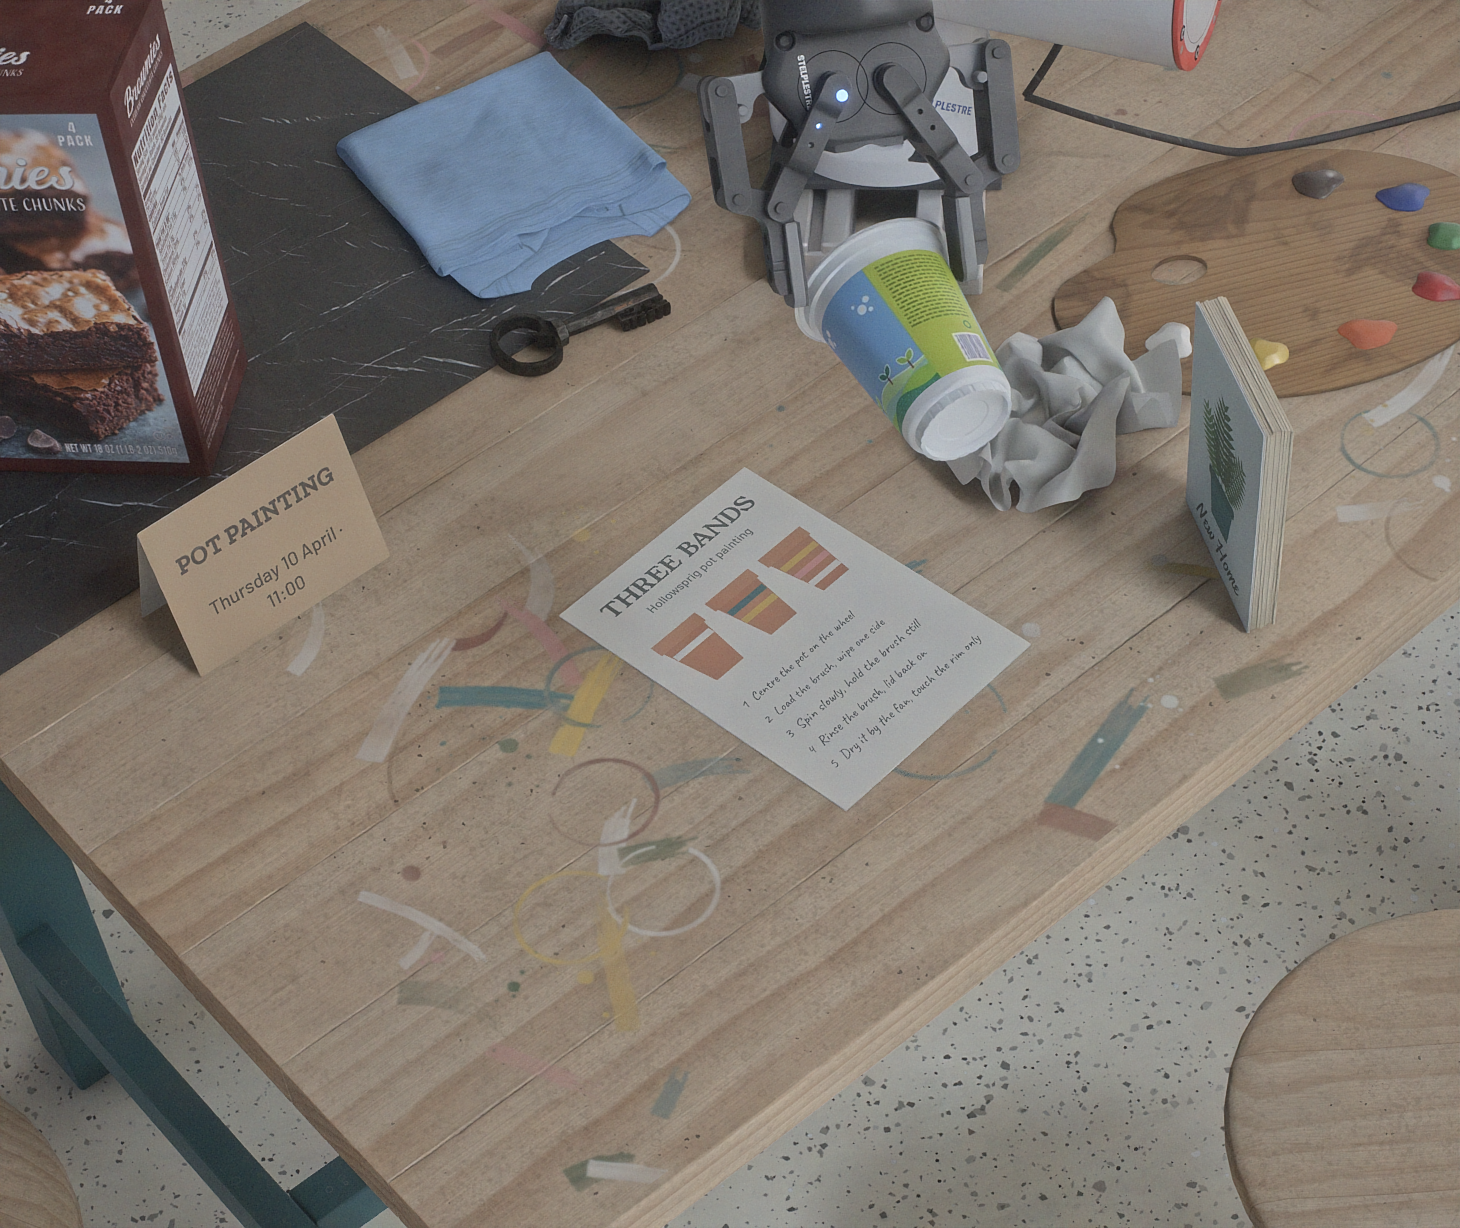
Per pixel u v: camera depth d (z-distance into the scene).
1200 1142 2.234
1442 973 1.773
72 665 1.620
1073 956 2.363
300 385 1.757
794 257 1.279
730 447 1.697
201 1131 2.060
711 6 1.899
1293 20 1.935
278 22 2.017
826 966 1.446
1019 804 1.505
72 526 1.691
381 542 1.651
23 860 2.144
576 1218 1.359
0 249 1.593
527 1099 1.406
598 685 1.581
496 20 1.996
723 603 1.613
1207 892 2.395
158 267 1.597
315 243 1.846
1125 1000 2.329
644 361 1.751
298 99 1.950
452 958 1.466
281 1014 1.450
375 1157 1.390
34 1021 2.336
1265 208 1.800
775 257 1.282
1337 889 2.385
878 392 1.282
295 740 1.571
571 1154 1.383
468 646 1.607
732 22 1.925
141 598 1.620
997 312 1.758
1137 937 2.370
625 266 1.807
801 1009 1.430
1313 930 2.360
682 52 1.956
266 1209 2.012
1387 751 2.479
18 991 2.415
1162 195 1.814
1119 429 1.657
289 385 1.758
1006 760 1.526
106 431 1.691
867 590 1.612
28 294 1.616
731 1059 1.413
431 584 1.641
